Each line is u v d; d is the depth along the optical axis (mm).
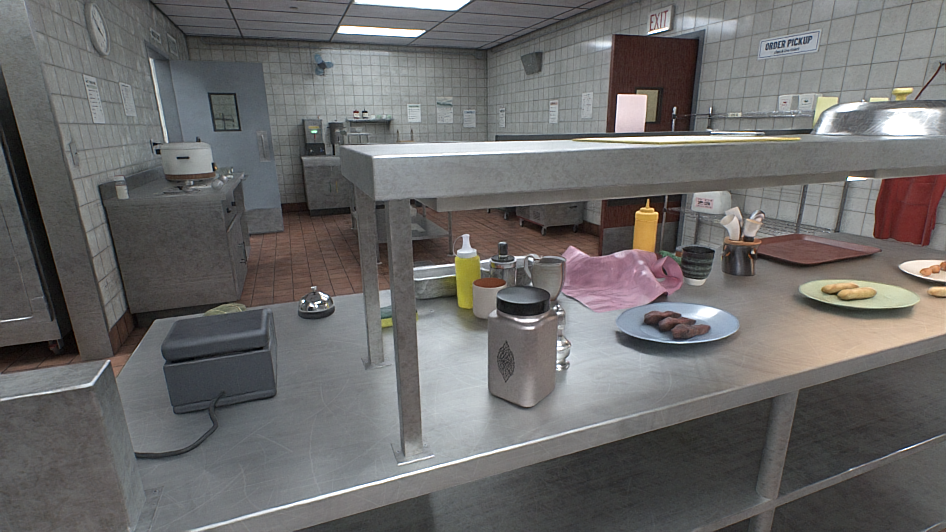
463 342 1004
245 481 616
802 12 3373
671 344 983
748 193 3935
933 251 1659
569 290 1299
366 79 7851
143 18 4678
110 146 3374
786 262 1530
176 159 3971
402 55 7952
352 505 607
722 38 3996
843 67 3170
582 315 1138
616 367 893
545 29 6555
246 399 784
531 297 754
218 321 800
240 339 756
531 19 6090
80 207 2778
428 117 8369
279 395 813
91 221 2905
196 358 775
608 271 1325
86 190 2888
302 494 593
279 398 804
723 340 999
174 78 5582
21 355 2998
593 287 1317
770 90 3658
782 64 3548
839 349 953
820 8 3260
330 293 4053
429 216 7464
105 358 2946
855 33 3082
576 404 776
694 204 4056
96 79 3266
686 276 1339
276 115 7521
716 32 4043
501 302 748
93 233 2913
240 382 773
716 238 4286
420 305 1214
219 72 5724
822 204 3396
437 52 8117
